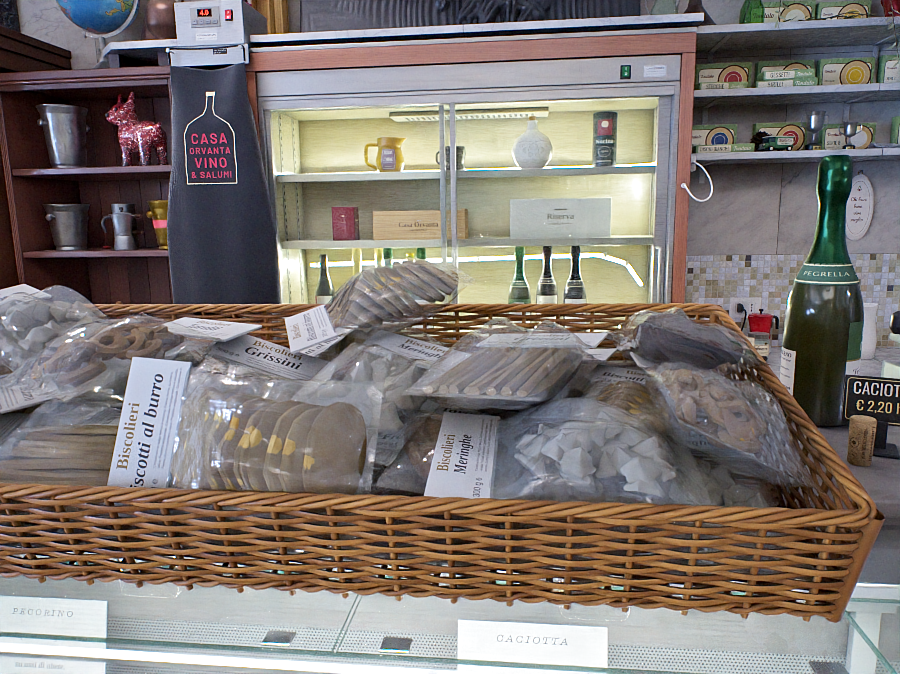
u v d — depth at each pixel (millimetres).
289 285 2573
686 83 2138
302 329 729
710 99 2371
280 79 2293
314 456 497
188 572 520
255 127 2273
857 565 451
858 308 785
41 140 2645
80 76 2377
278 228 2420
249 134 2257
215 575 522
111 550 520
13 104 2502
